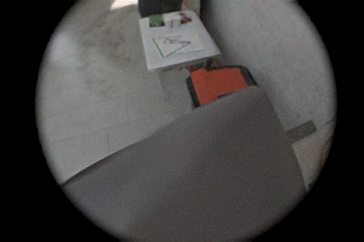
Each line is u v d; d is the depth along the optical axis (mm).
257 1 725
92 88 1329
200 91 710
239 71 790
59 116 1180
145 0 1207
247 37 931
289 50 634
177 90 1308
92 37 1747
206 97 690
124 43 1650
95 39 1719
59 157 998
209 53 842
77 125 1140
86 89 1325
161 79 951
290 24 575
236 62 1170
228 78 750
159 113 1195
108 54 1562
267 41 763
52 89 1337
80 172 55
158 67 790
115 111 1206
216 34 1382
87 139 1082
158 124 1147
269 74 828
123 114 1192
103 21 1938
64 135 1093
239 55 1096
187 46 867
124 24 1862
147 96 1278
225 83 732
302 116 656
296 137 261
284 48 661
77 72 1441
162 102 1247
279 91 782
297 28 546
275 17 648
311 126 271
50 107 1227
